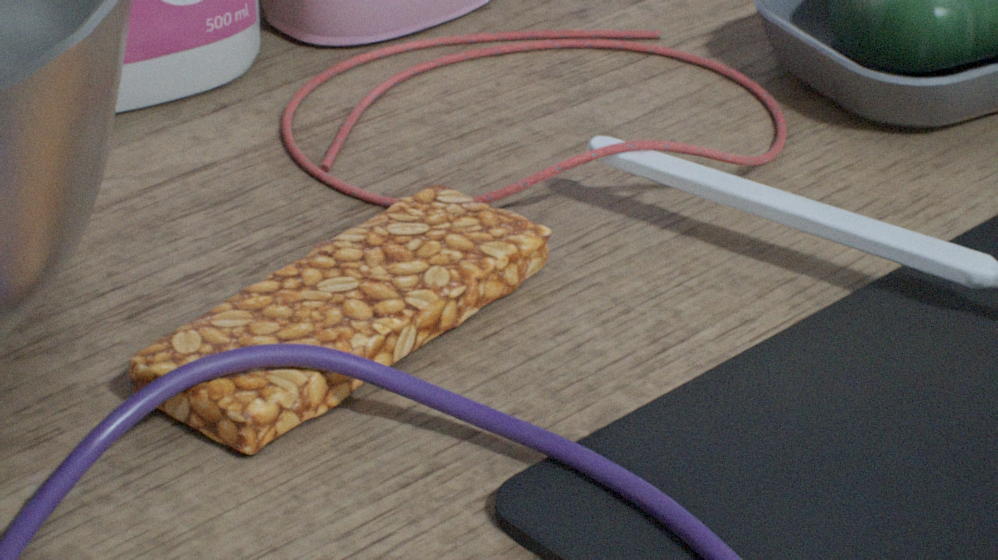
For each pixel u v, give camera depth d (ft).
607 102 2.221
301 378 1.701
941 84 2.093
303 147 2.132
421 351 1.818
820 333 1.822
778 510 1.612
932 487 1.638
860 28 2.188
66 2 1.826
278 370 1.707
